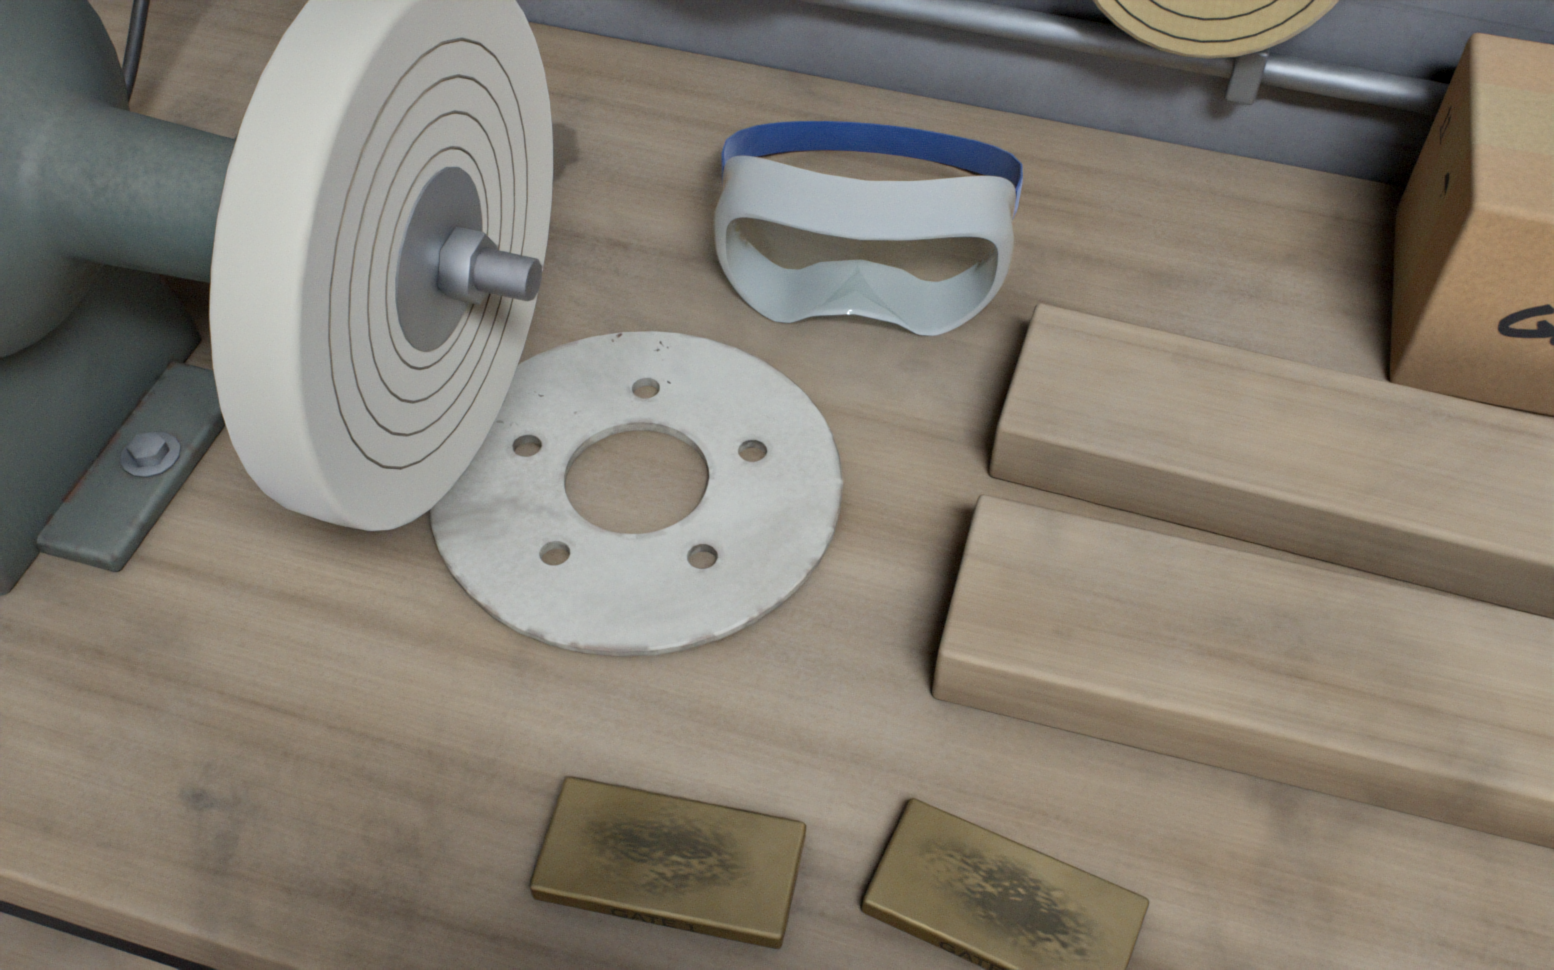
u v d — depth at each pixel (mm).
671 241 833
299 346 463
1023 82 894
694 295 806
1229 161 881
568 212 848
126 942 750
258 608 677
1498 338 727
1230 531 702
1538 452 692
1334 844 609
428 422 575
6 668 656
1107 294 810
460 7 520
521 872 599
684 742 636
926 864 589
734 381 758
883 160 879
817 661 662
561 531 697
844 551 700
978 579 644
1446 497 674
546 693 651
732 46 935
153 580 686
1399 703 607
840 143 879
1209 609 635
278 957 576
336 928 583
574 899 581
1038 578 645
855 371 772
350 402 509
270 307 458
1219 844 609
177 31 953
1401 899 595
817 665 661
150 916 586
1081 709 624
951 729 641
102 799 617
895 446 741
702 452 729
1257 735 603
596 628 664
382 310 516
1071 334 737
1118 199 859
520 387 754
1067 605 636
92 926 615
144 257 556
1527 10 775
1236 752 616
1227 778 628
